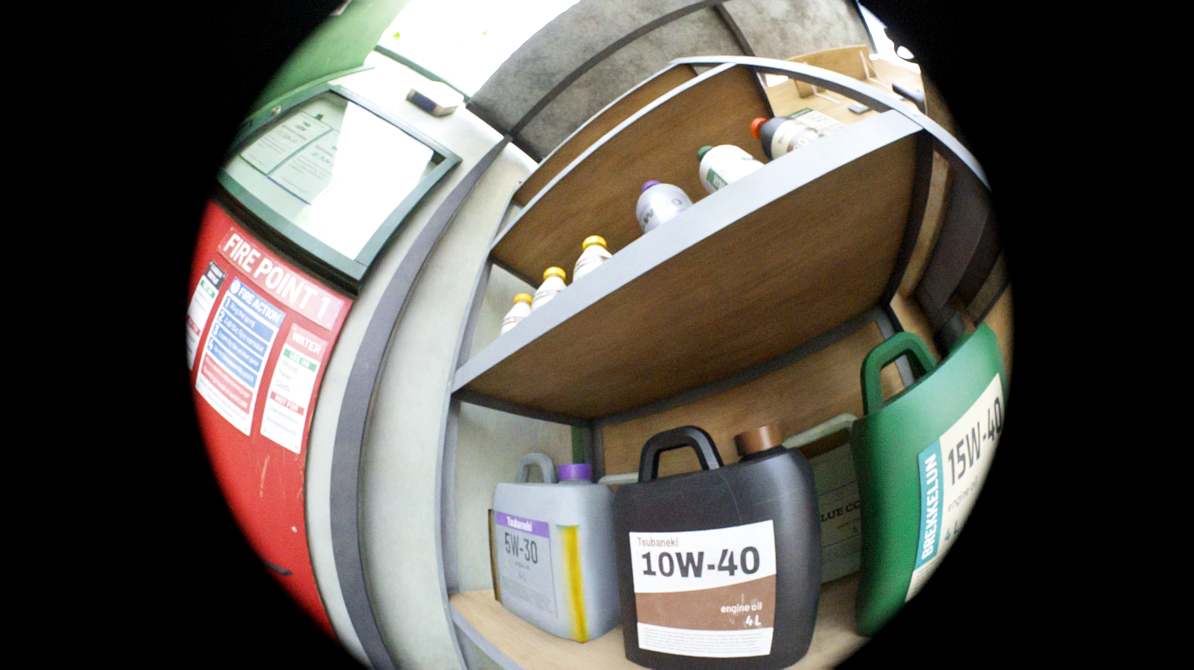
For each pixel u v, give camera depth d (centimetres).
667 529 15.0
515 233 56.7
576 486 25.6
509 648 9.3
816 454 29.0
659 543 14.7
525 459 35.0
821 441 29.3
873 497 7.2
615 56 71.5
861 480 10.0
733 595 8.8
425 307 46.9
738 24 44.2
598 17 51.7
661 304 25.2
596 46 65.7
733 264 20.8
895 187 10.1
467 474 39.2
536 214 53.1
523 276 68.5
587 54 69.4
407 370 38.8
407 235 47.8
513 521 25.3
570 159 69.8
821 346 35.1
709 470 17.7
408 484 29.3
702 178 29.2
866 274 21.6
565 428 65.3
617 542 17.3
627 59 72.3
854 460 12.1
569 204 51.8
